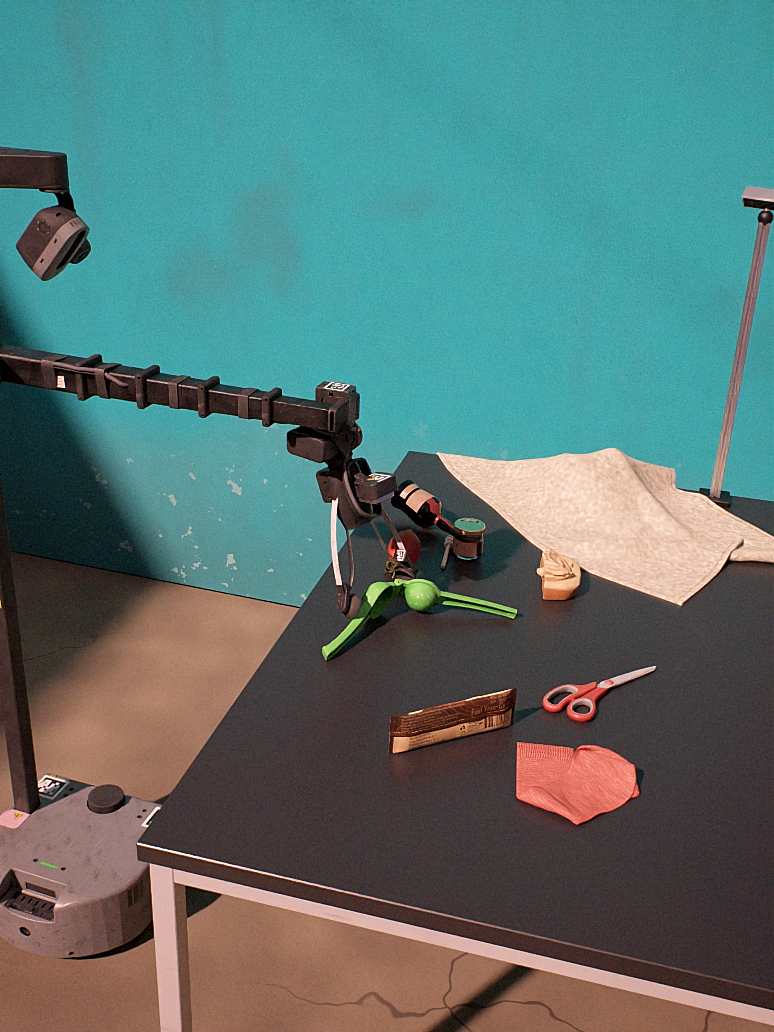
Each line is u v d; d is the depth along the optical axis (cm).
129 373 166.1
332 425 158.8
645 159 248.9
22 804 218.2
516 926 119.8
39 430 329.4
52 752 261.7
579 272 263.4
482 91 253.5
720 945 118.6
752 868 129.3
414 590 176.4
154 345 306.0
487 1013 199.7
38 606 321.9
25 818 217.5
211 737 147.6
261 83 268.0
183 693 285.5
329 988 203.3
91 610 321.0
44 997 199.0
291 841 130.3
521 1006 201.4
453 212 266.6
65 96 284.5
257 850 128.7
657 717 155.8
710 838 133.7
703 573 194.9
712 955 117.3
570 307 267.3
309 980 204.8
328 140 268.7
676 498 223.3
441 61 253.6
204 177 282.0
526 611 181.2
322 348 291.2
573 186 255.9
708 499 221.5
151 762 259.9
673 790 141.5
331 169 271.3
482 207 264.1
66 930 201.2
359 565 193.3
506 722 151.7
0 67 286.7
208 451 314.6
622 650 171.5
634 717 155.6
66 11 275.4
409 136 262.5
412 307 279.3
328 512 310.8
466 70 252.8
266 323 293.2
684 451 273.2
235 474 315.0
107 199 292.6
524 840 132.1
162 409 313.6
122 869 206.2
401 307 280.2
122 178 288.9
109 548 339.4
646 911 122.6
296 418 159.1
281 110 269.2
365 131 265.2
